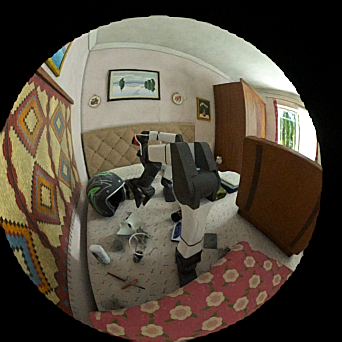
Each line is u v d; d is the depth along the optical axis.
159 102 1.339
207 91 1.536
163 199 0.871
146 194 0.501
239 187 0.524
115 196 0.823
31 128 0.177
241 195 0.521
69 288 0.161
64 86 0.377
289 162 0.208
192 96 1.478
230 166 1.788
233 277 0.162
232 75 1.382
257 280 0.118
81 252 0.452
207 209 0.248
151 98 1.258
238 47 0.389
